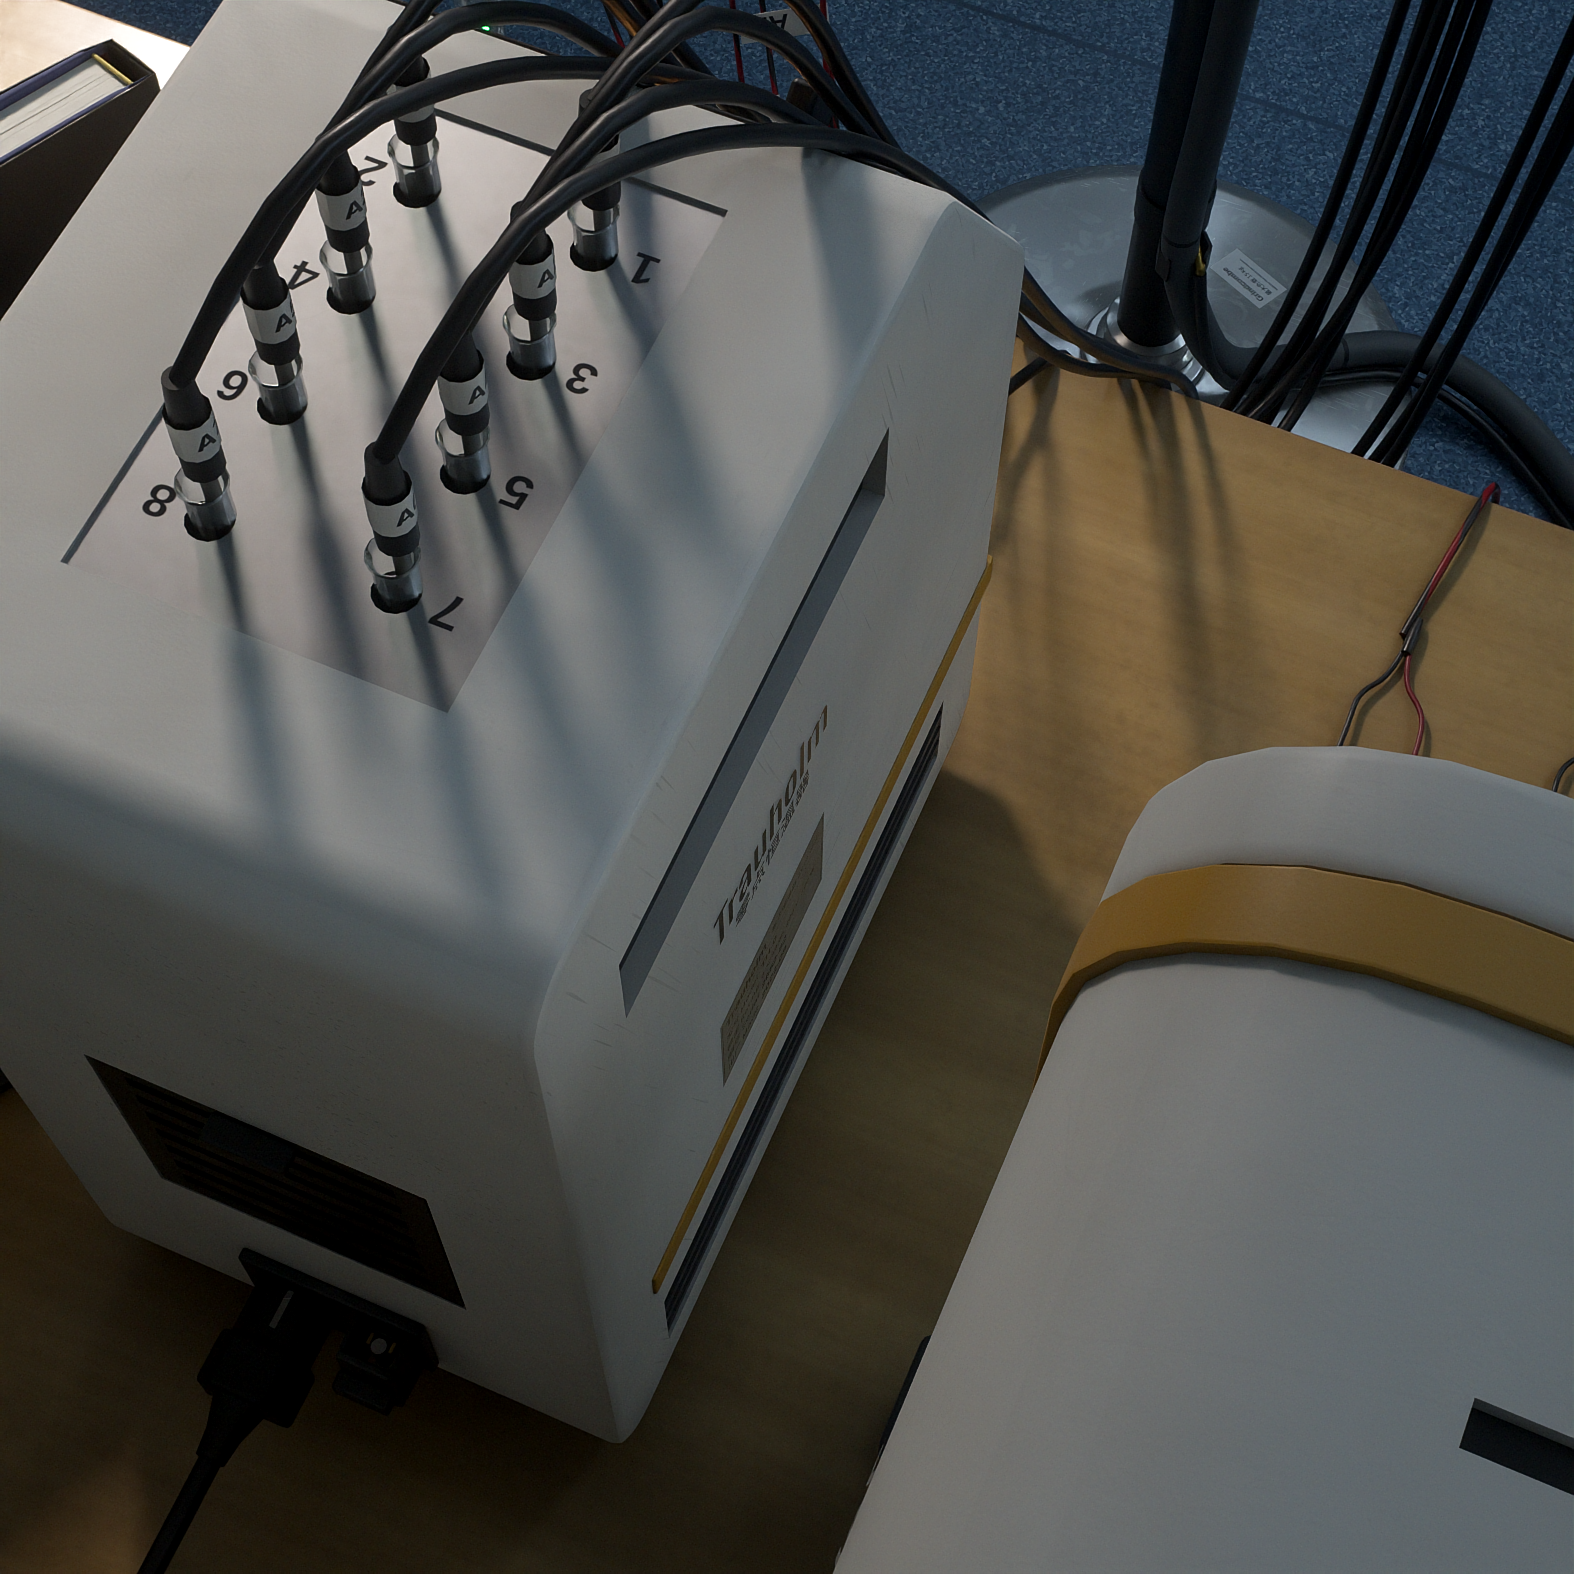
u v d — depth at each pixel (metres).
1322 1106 0.419
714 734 0.579
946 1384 0.432
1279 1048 0.428
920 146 2.084
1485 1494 0.390
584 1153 0.611
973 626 0.891
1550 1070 0.420
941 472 0.726
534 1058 0.538
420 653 0.557
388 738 0.547
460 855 0.535
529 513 0.572
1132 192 2.020
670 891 0.614
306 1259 0.778
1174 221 1.712
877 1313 0.872
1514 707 0.974
